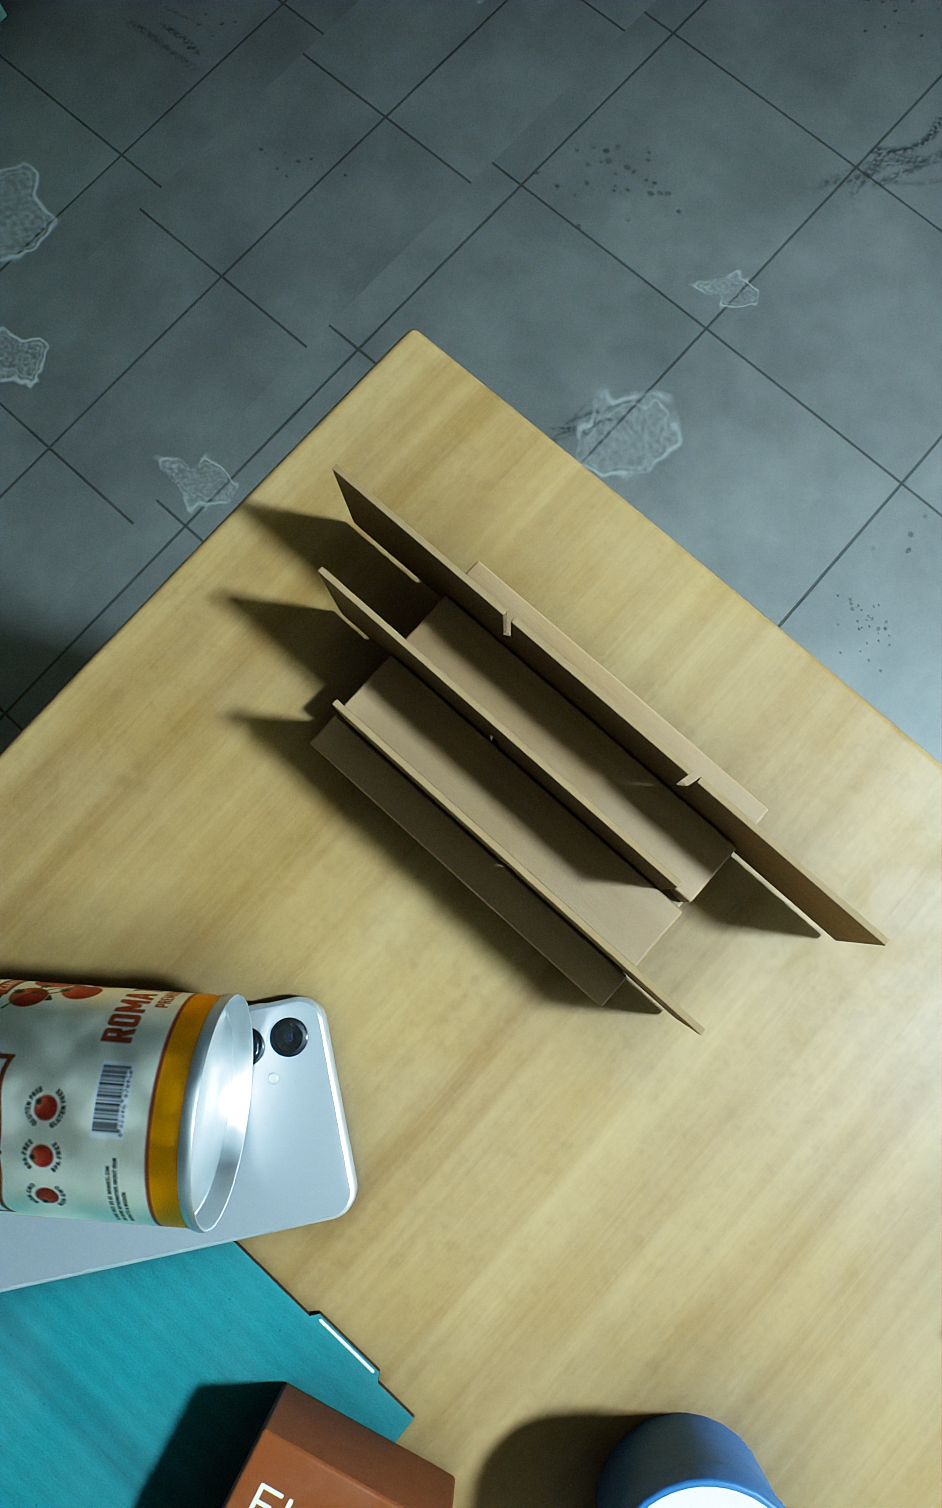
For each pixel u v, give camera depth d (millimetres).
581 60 1299
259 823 383
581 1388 350
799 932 373
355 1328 354
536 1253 357
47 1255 348
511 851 358
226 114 1295
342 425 409
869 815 380
